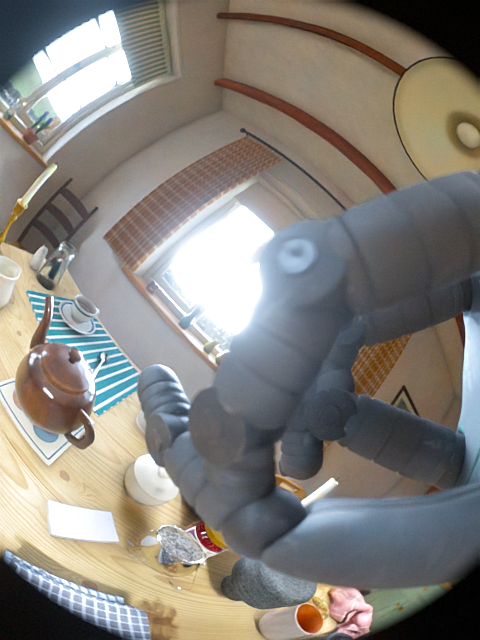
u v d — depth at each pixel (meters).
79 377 0.190
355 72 0.262
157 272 1.216
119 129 0.680
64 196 0.709
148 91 0.520
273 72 0.505
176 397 0.054
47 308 0.208
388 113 0.387
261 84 0.647
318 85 0.475
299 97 0.633
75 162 0.640
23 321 0.236
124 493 0.193
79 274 0.948
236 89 0.715
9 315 0.198
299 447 0.054
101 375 0.398
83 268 0.952
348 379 0.054
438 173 0.191
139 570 0.073
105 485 0.179
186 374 1.015
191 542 0.117
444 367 1.255
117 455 0.256
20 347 0.199
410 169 0.586
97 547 0.070
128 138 0.807
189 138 1.031
